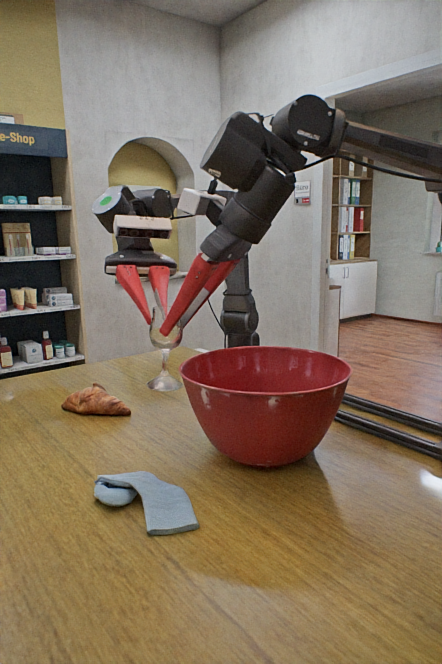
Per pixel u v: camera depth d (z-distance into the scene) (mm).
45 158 3153
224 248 566
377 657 430
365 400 1016
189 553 573
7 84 2963
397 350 5046
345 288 6395
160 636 457
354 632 457
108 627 468
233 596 505
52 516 654
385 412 969
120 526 629
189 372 851
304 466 778
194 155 3837
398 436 845
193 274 587
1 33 2900
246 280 1202
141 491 659
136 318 3762
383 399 3616
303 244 3427
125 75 3397
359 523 625
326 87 3068
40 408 1060
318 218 3276
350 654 434
